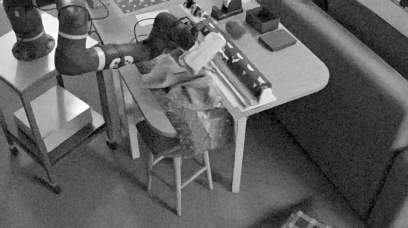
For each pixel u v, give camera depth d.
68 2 1.557
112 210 2.286
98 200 2.328
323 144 2.298
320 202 2.328
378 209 2.012
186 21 2.147
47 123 2.279
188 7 2.280
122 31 2.133
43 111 2.342
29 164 2.491
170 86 1.833
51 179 2.260
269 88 1.754
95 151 2.573
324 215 2.226
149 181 2.328
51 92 2.451
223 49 1.931
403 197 1.829
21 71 1.943
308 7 2.195
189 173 2.468
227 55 1.907
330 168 2.300
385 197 1.941
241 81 1.865
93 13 2.252
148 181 2.326
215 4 2.313
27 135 2.353
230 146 2.612
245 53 2.013
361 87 1.891
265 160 2.537
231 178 2.446
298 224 2.134
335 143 2.195
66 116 2.317
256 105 1.765
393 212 1.914
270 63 1.964
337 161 2.223
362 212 2.148
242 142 2.114
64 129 2.291
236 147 2.138
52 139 2.251
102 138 2.646
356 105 1.959
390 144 1.824
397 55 1.875
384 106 1.789
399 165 1.800
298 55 2.009
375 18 1.917
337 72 2.016
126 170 2.477
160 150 1.968
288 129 2.597
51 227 2.197
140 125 2.076
